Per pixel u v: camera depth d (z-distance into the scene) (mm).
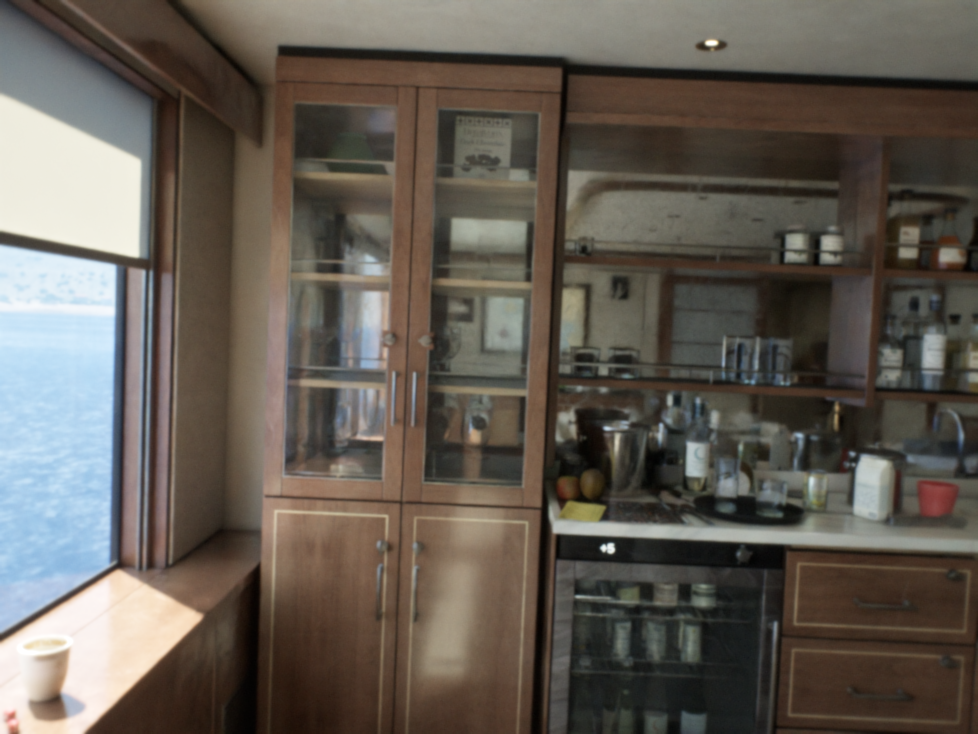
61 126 1766
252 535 2683
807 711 2154
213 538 2626
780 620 2165
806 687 2151
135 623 1877
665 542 2140
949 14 1872
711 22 1981
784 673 2150
